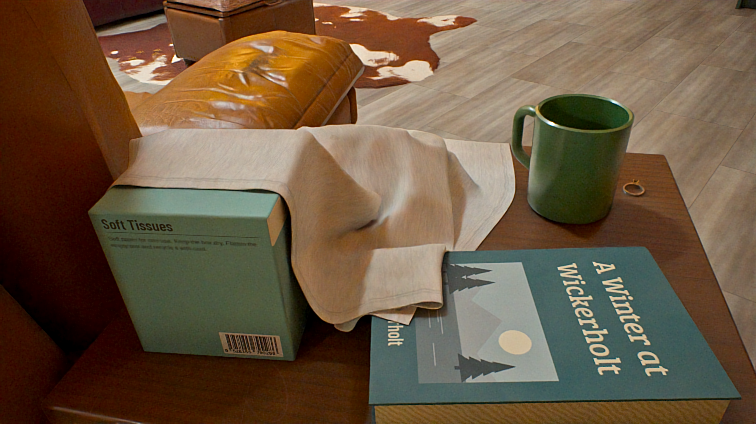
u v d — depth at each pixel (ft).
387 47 9.217
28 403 1.343
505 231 1.638
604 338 1.146
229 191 1.116
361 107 7.211
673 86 7.382
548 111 1.675
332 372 1.227
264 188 1.102
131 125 1.662
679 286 1.413
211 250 1.094
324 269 1.388
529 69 8.130
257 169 1.178
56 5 1.193
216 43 7.321
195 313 1.202
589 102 1.672
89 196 1.389
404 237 1.542
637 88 7.374
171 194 1.116
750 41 8.782
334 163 1.384
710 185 5.316
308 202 1.307
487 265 1.356
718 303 1.357
